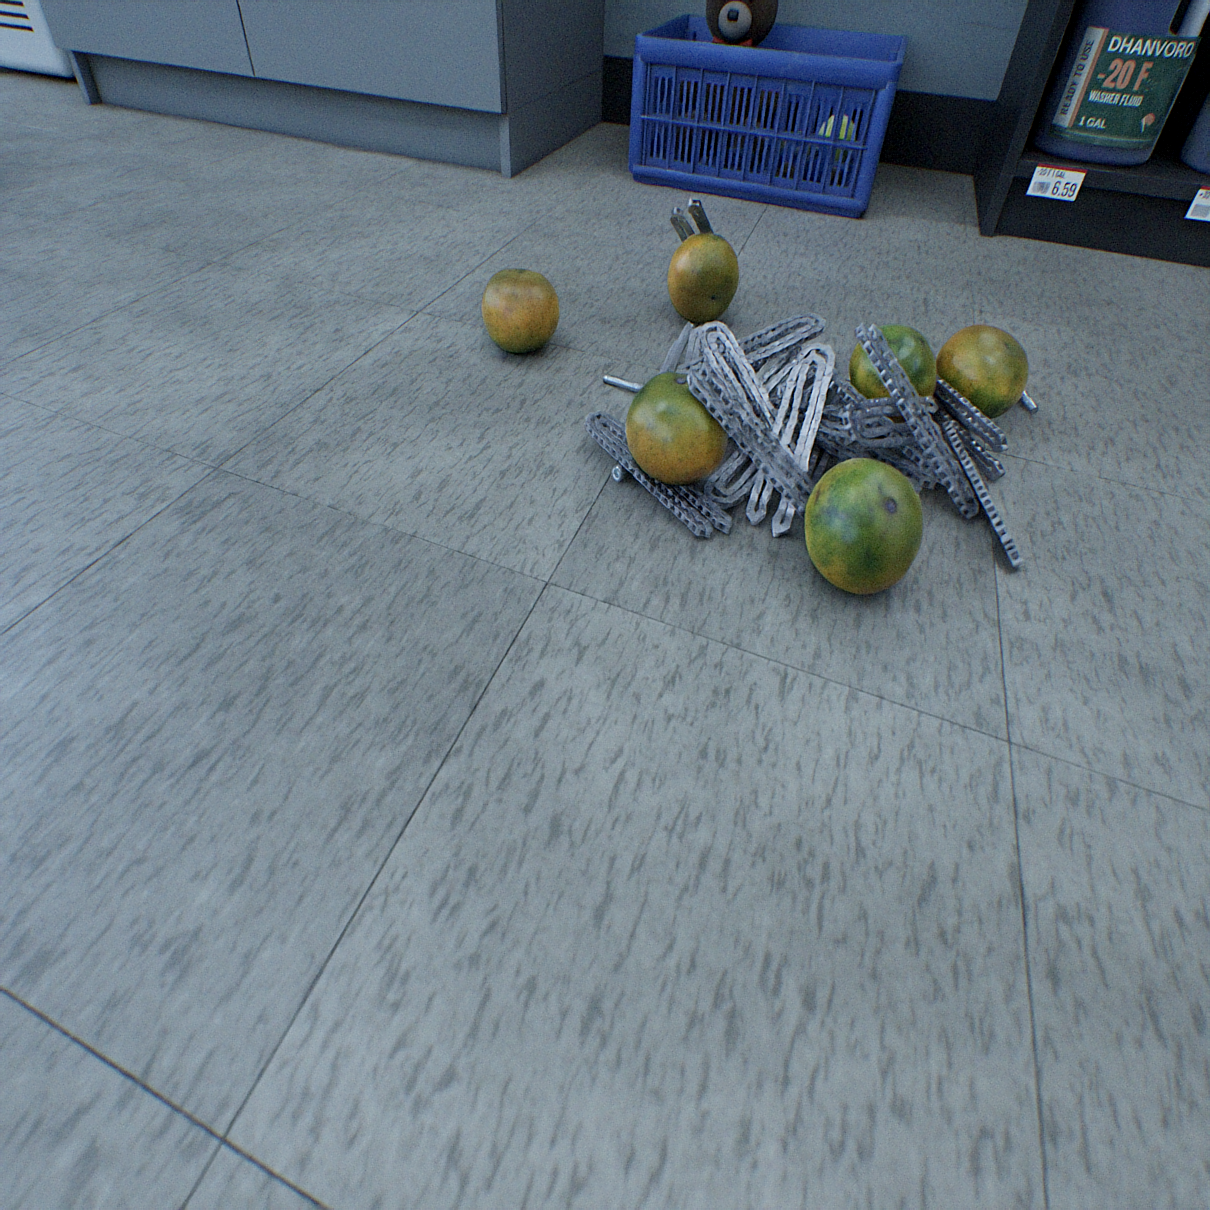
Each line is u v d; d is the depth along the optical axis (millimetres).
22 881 315
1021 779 370
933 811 355
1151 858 341
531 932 307
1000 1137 261
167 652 410
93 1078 264
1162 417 644
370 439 574
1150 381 694
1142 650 438
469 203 1010
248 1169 247
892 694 407
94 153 1121
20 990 284
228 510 503
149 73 1285
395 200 1008
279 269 816
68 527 484
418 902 314
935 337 748
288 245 870
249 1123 256
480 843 334
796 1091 269
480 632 429
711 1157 254
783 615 448
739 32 1060
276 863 324
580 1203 244
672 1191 247
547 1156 253
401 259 851
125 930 301
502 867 327
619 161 1197
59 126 1231
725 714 392
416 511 510
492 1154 252
